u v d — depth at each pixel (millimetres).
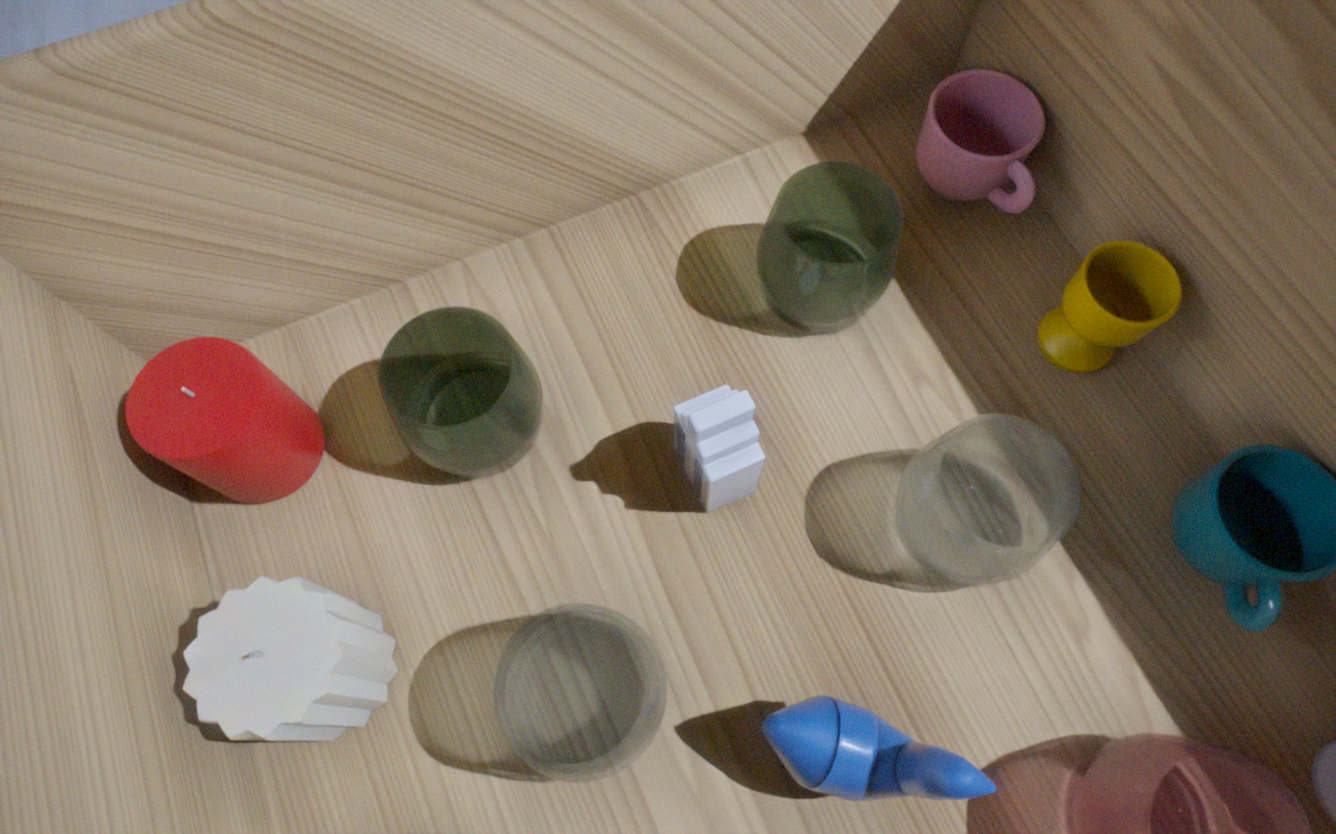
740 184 486
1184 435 430
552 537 410
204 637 324
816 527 412
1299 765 372
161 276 382
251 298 421
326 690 317
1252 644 391
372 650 363
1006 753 374
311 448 411
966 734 377
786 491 418
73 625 286
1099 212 443
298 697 315
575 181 449
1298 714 380
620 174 460
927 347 448
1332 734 377
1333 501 367
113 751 280
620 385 439
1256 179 351
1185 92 366
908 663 388
